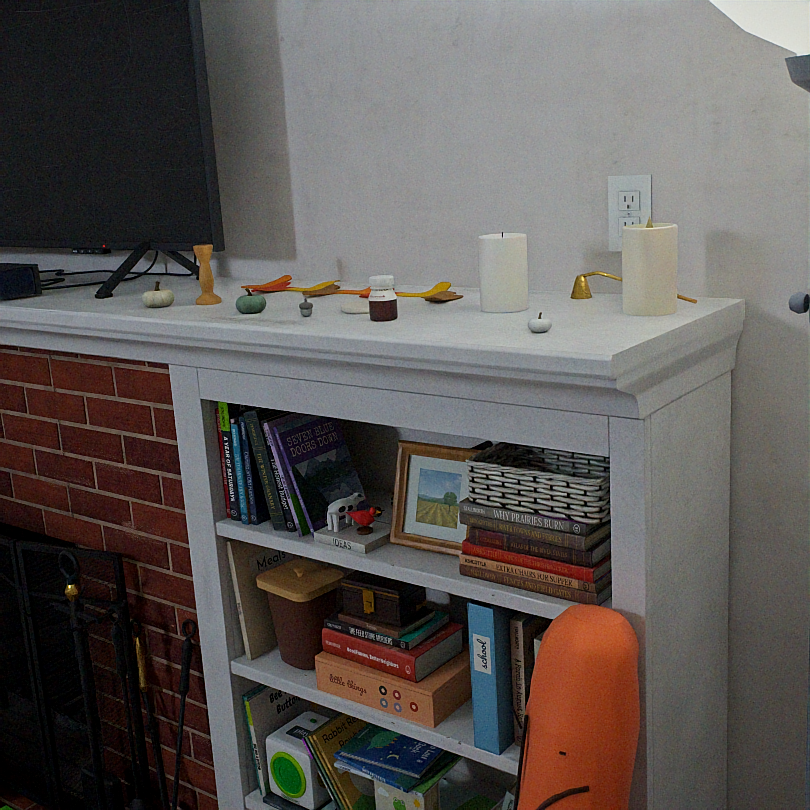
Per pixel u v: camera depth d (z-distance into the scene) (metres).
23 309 1.910
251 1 1.986
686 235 1.580
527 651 1.611
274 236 2.087
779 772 1.688
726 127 1.509
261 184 2.076
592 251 1.678
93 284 2.195
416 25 1.781
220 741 2.046
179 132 1.925
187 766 2.168
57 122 2.129
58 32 2.064
